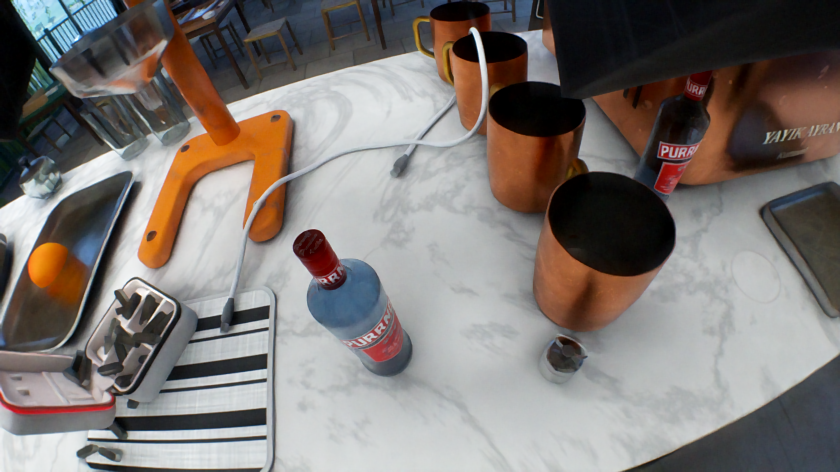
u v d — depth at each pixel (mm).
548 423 215
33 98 2440
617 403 212
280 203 367
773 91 193
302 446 231
